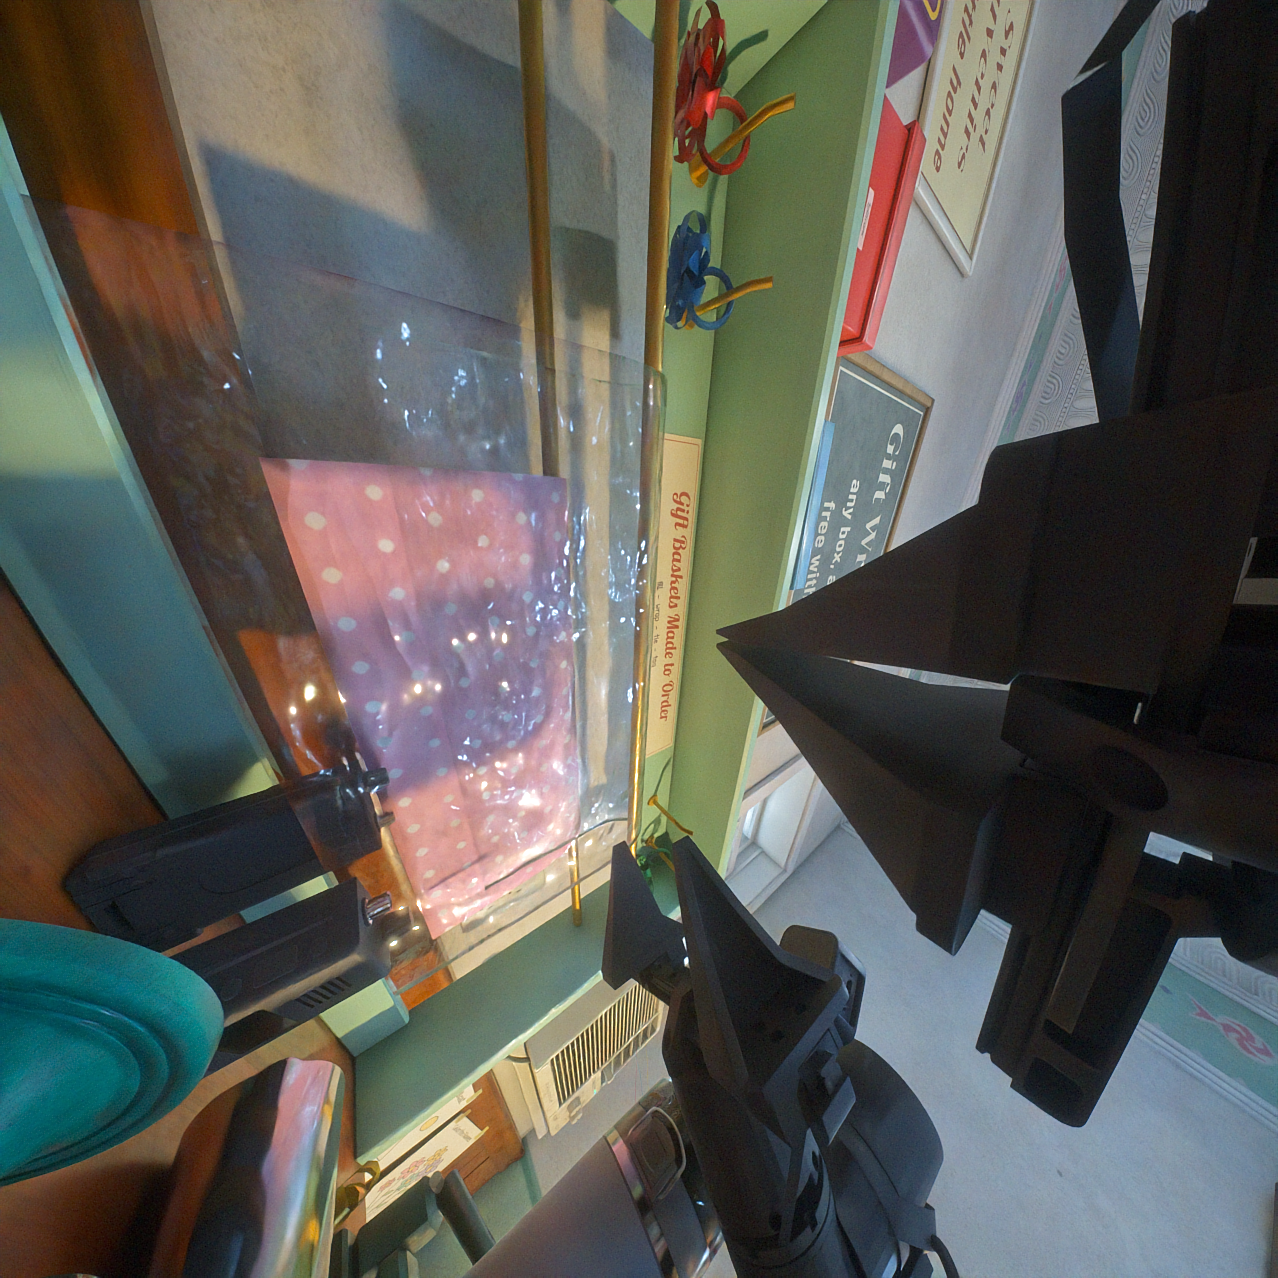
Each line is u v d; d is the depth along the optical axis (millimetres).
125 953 73
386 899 171
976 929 1531
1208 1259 735
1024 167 784
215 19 180
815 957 204
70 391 147
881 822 58
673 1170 187
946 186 616
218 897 181
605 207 327
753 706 393
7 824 133
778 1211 128
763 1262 124
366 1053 381
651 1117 209
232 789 233
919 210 604
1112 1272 740
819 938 212
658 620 421
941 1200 872
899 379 724
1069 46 735
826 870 1795
